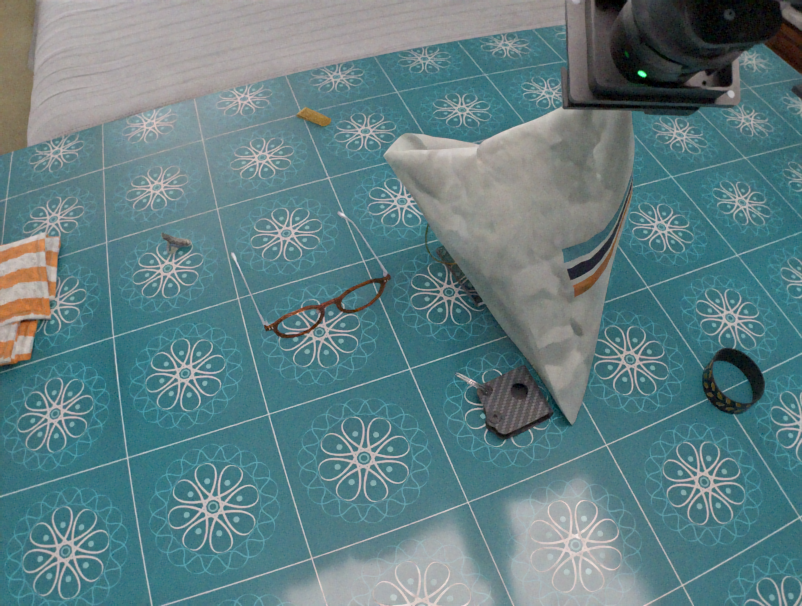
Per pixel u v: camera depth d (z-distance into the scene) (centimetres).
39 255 65.8
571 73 32.9
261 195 74.6
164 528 50.6
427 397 58.9
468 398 58.8
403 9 132.4
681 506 52.3
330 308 64.8
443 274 67.6
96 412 57.0
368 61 92.5
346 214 72.8
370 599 47.7
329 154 79.1
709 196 76.1
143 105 109.5
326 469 54.4
